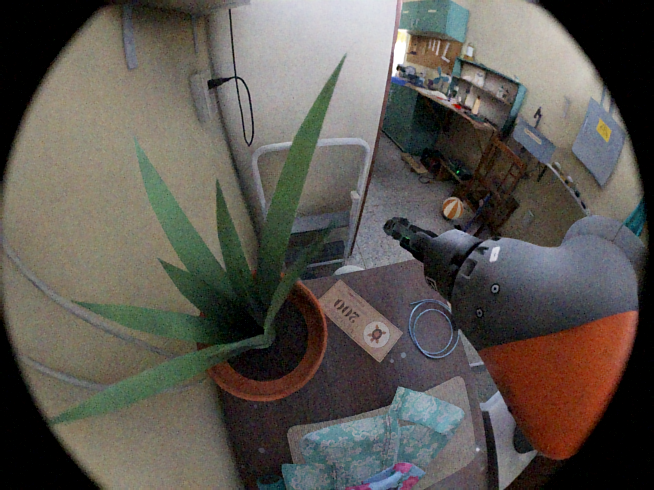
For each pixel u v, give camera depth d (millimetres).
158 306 181
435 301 358
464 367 279
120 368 91
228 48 320
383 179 1883
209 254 147
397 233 216
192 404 175
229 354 113
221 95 433
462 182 1585
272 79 437
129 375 99
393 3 245
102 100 70
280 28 308
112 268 116
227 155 573
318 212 948
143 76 120
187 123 281
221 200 108
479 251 137
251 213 857
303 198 857
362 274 394
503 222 1356
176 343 197
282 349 216
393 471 168
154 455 66
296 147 103
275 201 123
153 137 182
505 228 1386
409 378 279
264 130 571
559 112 449
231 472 157
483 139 1380
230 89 427
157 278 191
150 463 54
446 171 1851
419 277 391
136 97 123
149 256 181
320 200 887
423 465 170
